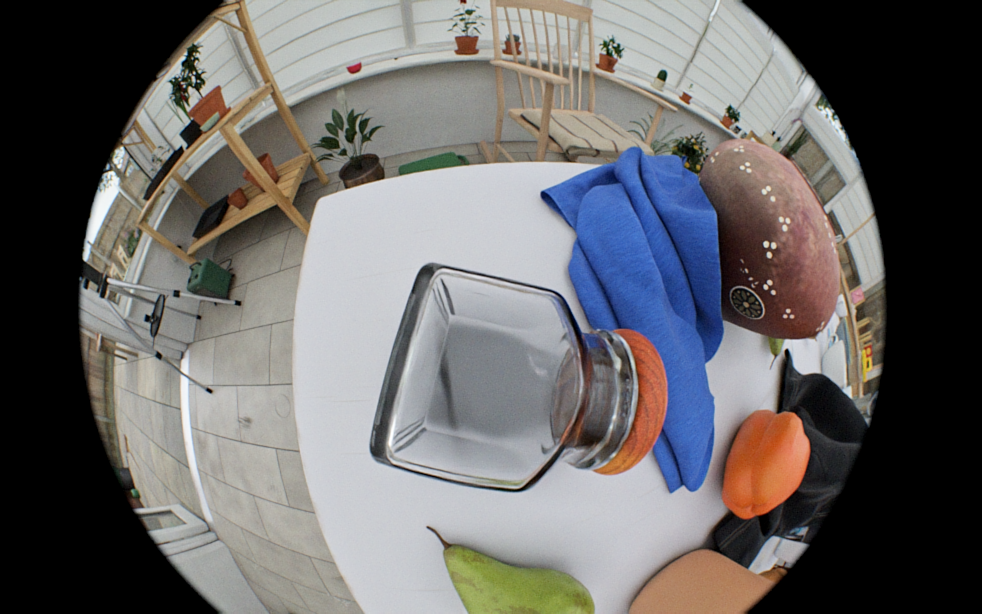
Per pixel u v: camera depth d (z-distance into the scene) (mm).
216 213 766
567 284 138
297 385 112
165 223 468
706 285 89
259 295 888
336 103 766
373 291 133
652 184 111
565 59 701
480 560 73
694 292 101
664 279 111
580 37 522
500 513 94
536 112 667
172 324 590
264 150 801
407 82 787
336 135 752
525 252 144
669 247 105
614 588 65
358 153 1127
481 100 974
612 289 115
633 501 92
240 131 565
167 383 620
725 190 70
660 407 54
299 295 131
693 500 86
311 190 1130
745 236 64
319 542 515
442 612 62
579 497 96
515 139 1270
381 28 496
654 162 147
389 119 975
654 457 102
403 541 84
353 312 128
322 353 119
